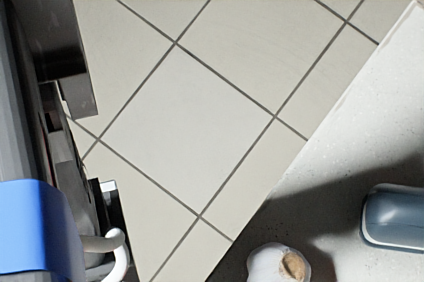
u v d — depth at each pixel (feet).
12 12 0.942
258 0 5.392
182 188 5.122
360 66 5.327
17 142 0.882
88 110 1.187
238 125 5.217
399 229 2.255
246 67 5.297
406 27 2.576
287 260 2.285
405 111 2.521
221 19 5.356
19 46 0.931
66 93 1.126
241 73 5.287
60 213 0.880
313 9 5.394
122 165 5.137
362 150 2.491
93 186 1.928
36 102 0.958
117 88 5.236
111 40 5.299
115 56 5.278
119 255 1.763
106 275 1.870
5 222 0.846
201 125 5.208
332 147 2.490
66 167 1.386
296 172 2.470
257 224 2.434
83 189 1.561
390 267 2.423
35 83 1.006
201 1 5.376
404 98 2.529
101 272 1.866
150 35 5.316
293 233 2.432
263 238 2.426
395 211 2.247
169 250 5.041
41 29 1.020
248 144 5.194
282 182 2.463
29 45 1.046
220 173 5.150
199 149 5.176
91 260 1.818
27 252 0.832
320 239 2.432
